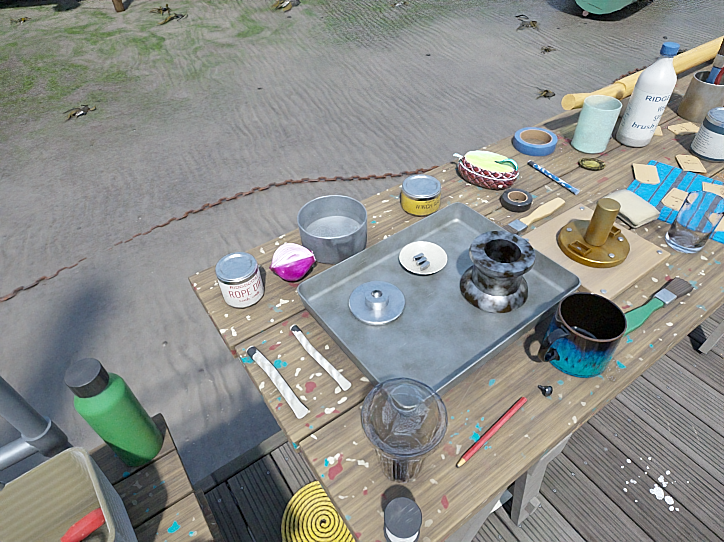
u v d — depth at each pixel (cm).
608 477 137.2
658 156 113.9
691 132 121.1
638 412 151.7
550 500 133.4
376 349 75.0
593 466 139.7
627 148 117.0
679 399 154.4
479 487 59.6
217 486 139.3
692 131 121.5
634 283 83.5
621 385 70.4
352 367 73.2
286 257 85.4
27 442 89.7
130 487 88.5
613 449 143.2
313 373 72.6
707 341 163.0
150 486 88.5
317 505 133.4
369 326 78.4
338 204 95.8
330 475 61.3
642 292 82.4
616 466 139.5
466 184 108.0
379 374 71.6
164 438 95.4
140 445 87.6
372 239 95.1
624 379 70.1
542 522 129.2
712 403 153.0
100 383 76.1
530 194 101.2
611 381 69.9
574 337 66.1
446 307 80.9
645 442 144.4
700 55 137.4
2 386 80.2
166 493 87.5
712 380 159.2
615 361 72.4
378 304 79.0
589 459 141.2
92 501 85.0
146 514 85.0
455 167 113.3
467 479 60.4
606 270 84.1
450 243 92.8
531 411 66.9
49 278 340.1
